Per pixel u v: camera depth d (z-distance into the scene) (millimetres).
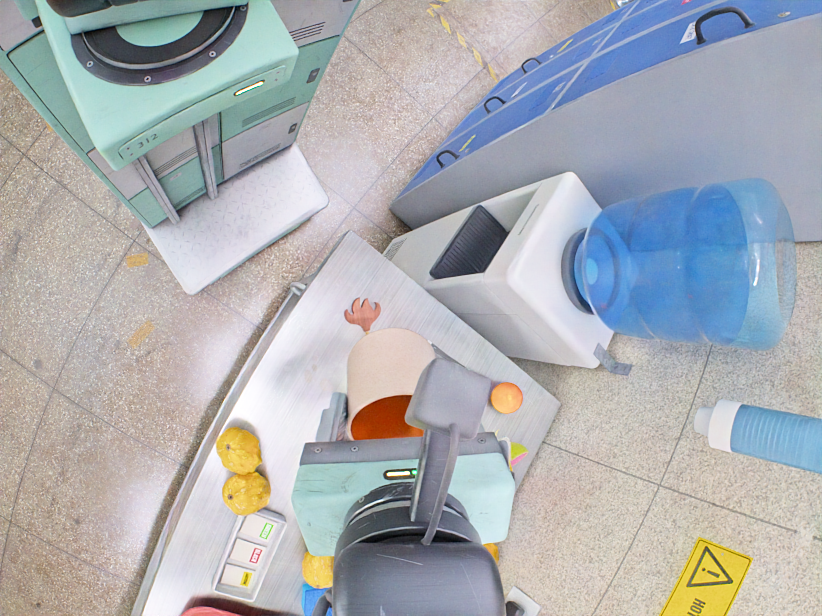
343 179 1359
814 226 562
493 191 1065
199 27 171
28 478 764
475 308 869
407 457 197
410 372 275
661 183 724
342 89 1280
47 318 794
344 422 263
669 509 592
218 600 487
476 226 979
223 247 1022
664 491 617
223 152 768
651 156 675
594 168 792
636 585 555
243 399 502
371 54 1311
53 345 818
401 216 1495
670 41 519
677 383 712
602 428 789
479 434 220
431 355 312
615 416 781
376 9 1270
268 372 520
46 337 799
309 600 557
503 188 1030
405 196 1329
